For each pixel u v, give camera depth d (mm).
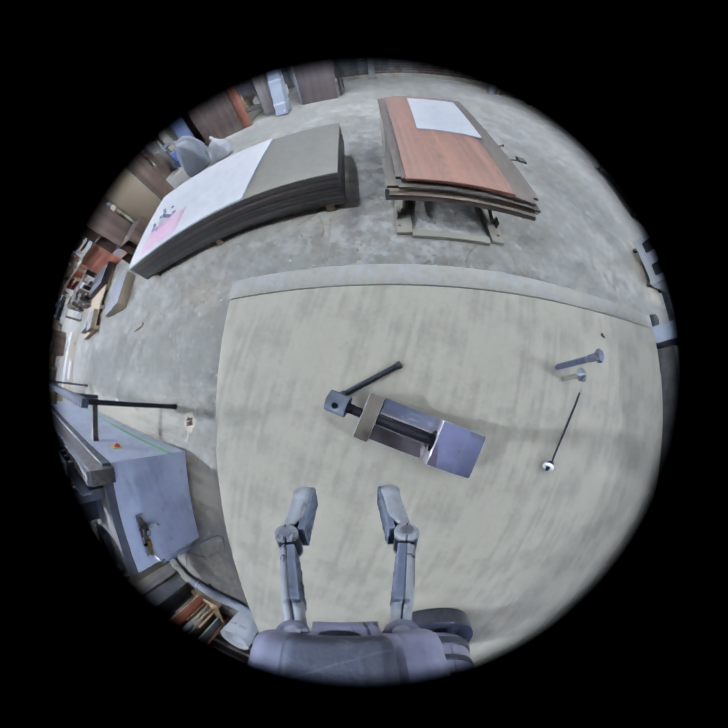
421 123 894
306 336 370
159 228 1256
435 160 811
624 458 252
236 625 832
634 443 250
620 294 1089
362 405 345
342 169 1295
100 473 492
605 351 298
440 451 267
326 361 361
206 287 1510
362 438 280
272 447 351
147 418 1430
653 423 240
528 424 309
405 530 84
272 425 356
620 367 285
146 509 761
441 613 246
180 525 1009
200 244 1431
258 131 2113
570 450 287
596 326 308
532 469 295
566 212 1264
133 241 1517
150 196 1536
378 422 292
